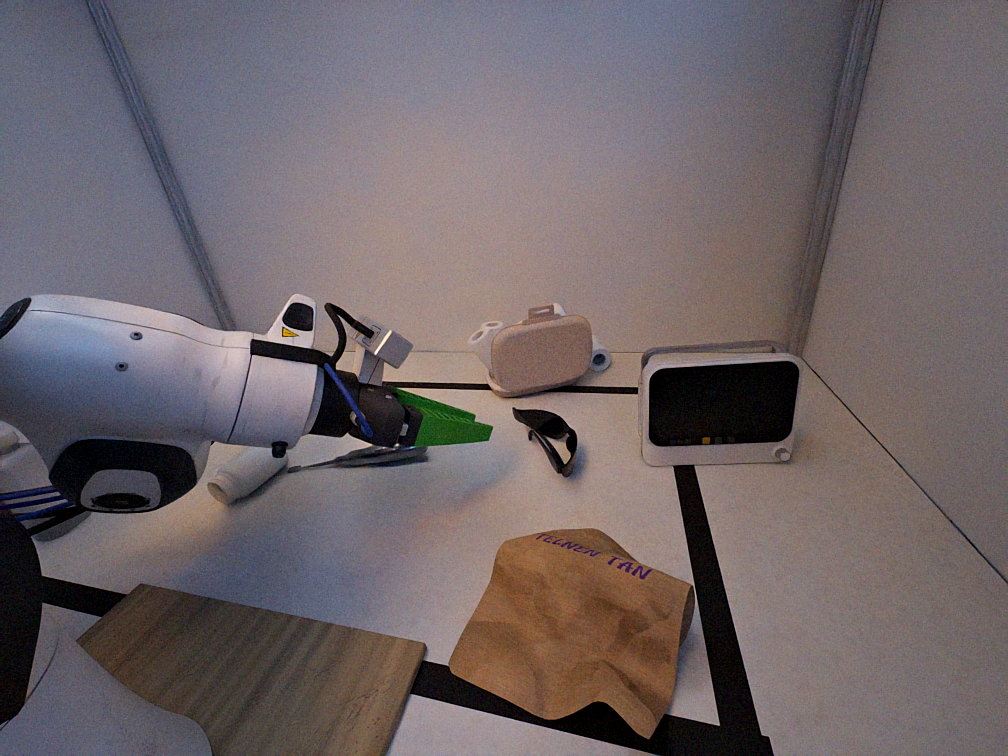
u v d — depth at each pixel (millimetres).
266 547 443
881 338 488
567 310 784
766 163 609
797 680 283
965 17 377
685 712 274
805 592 337
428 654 325
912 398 436
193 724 284
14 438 459
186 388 272
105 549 466
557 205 706
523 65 630
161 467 293
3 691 170
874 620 313
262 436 308
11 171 646
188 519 496
